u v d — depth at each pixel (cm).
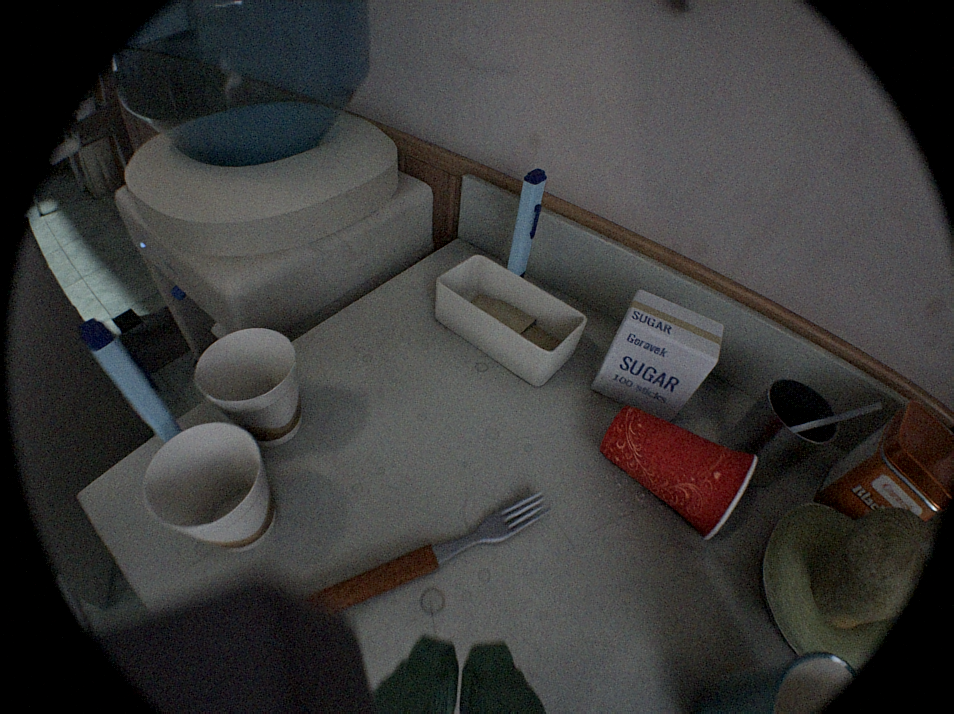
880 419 37.3
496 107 46.8
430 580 29.7
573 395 42.5
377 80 54.1
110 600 93.3
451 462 36.1
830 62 26.8
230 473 30.1
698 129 36.1
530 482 35.7
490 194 51.1
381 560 30.2
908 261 31.0
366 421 37.7
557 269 51.6
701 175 38.3
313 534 30.7
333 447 35.6
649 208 43.3
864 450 34.0
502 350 42.2
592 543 32.9
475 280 49.7
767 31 28.3
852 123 28.4
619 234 45.8
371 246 49.8
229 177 38.4
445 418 38.9
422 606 28.5
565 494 35.4
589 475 36.8
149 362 143.7
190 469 27.4
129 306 160.9
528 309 47.0
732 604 30.6
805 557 28.7
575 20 36.5
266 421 31.2
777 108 31.4
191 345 67.2
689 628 29.2
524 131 46.6
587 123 41.9
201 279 39.7
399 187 52.1
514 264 46.7
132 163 41.1
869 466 31.3
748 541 34.2
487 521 32.7
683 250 43.7
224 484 30.3
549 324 46.2
